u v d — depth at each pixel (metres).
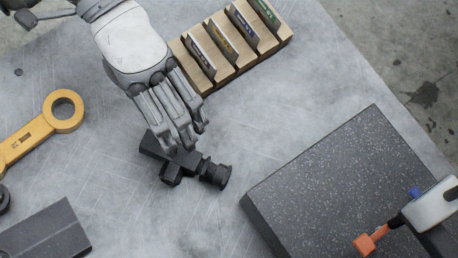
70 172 0.903
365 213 0.840
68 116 0.932
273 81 0.963
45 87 0.947
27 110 0.933
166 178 0.880
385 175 0.859
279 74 0.968
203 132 0.842
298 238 0.825
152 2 1.003
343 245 0.824
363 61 0.980
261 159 0.920
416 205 0.667
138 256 0.866
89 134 0.924
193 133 0.818
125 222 0.882
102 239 0.872
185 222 0.884
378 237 0.786
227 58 0.942
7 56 0.962
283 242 0.823
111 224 0.880
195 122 0.822
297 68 0.972
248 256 0.871
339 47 0.987
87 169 0.906
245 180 0.908
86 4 0.827
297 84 0.963
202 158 0.894
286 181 0.851
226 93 0.954
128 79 0.797
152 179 0.904
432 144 0.937
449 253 0.703
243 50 0.945
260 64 0.972
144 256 0.866
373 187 0.852
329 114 0.948
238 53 0.904
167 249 0.871
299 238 0.825
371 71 0.975
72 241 0.841
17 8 0.856
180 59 0.936
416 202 0.668
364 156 0.867
